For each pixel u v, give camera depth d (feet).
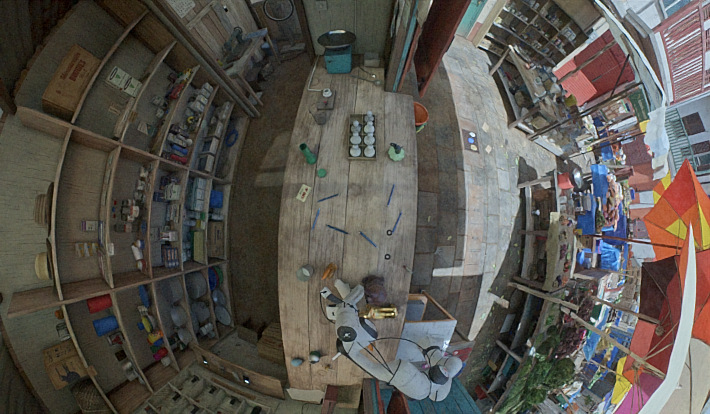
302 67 6.121
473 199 5.867
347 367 2.798
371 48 2.956
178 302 3.156
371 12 1.875
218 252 5.090
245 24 3.621
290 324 2.839
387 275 2.875
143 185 2.119
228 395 2.158
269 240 5.827
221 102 4.349
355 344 1.735
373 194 2.923
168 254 2.837
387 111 2.984
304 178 2.936
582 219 4.321
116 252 1.483
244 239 5.829
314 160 2.864
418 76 2.859
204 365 2.755
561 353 2.493
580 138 4.843
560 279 3.238
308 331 2.837
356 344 1.734
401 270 2.877
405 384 1.337
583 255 5.290
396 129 2.968
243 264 5.794
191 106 3.083
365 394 2.298
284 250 2.892
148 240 2.118
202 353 2.777
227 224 5.648
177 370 1.974
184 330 2.982
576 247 5.723
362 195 2.923
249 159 5.943
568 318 2.859
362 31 2.427
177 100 2.247
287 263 2.884
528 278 5.017
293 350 2.814
